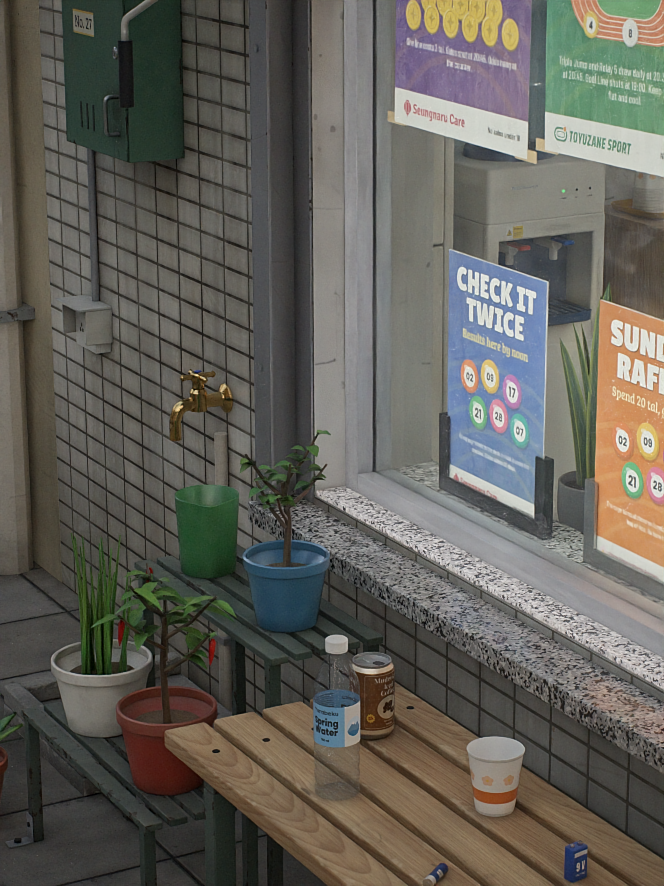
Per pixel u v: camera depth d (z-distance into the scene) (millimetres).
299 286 3982
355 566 3742
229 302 4254
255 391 4013
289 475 3558
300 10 3837
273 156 3918
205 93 4219
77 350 4961
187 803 3572
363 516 3911
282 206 3950
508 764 3036
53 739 3810
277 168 3927
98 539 5008
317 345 3981
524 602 3503
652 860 2942
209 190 4262
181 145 4325
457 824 3045
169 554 4671
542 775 3509
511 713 3565
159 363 4579
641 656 3288
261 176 3875
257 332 3973
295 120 3908
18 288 5148
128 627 3841
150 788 3598
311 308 3960
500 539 3687
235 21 4069
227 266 4239
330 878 2924
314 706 3097
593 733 3366
